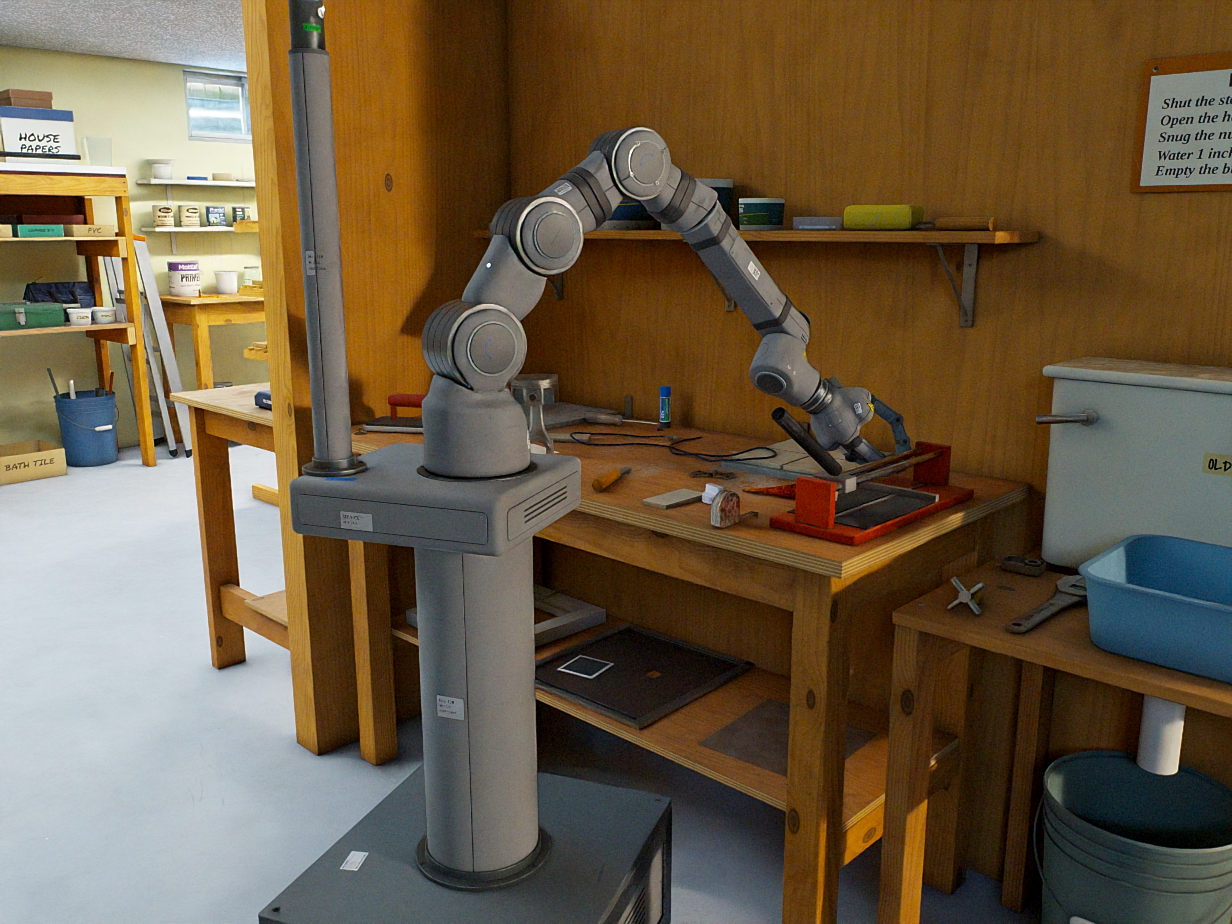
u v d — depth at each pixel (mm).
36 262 5593
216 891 2020
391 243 2466
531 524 1433
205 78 6176
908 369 2005
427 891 1531
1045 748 1915
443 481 1437
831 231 1874
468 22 2528
